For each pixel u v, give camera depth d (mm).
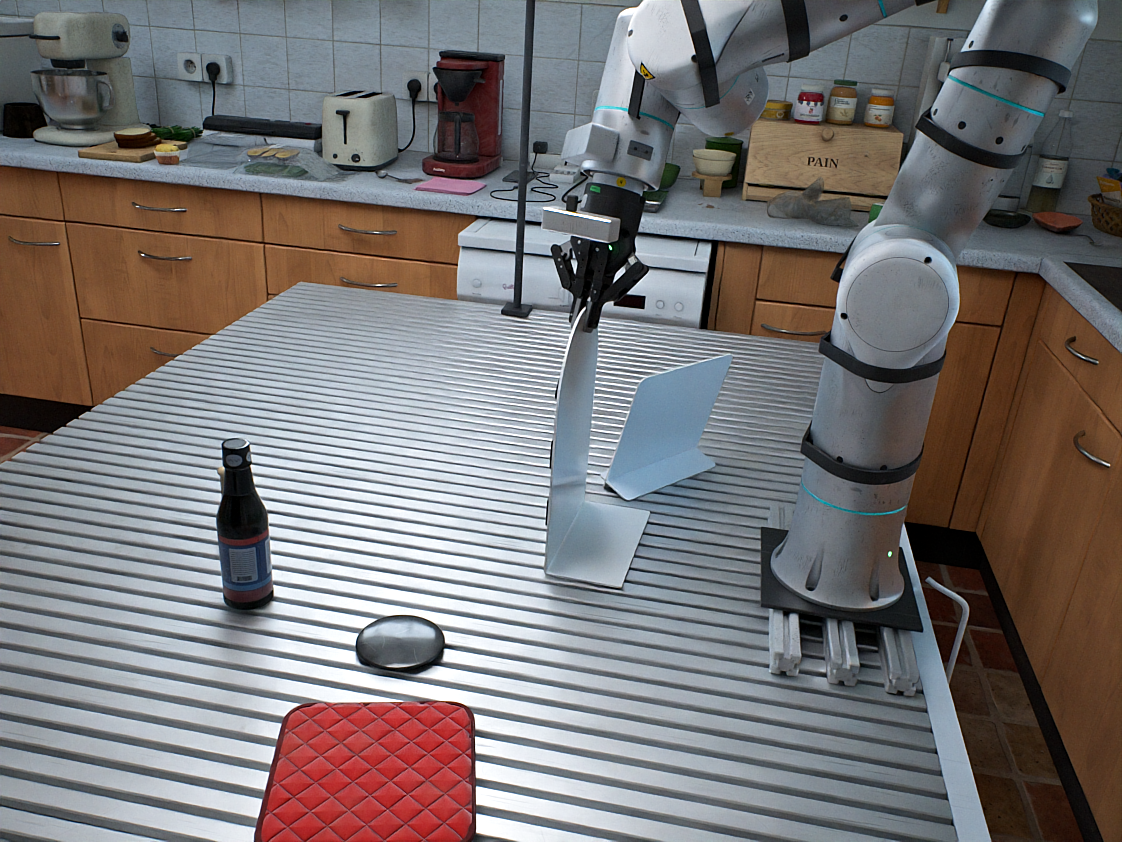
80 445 1445
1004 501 2369
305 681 1007
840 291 985
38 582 1125
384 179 2586
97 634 1045
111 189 2633
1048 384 2174
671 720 978
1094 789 1680
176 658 1028
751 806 882
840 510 1084
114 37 2806
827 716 998
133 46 3066
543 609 1140
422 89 2913
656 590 1189
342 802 842
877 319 978
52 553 1181
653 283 2250
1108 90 2612
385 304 2165
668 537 1315
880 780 920
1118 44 2565
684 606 1173
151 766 879
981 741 2040
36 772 865
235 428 1531
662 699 1007
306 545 1244
